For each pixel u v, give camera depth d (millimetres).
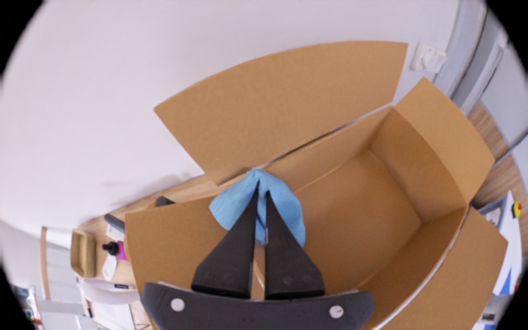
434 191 168
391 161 256
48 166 118
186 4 86
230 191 148
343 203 264
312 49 93
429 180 175
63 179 167
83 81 87
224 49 147
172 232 127
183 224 136
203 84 85
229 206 140
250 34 139
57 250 261
